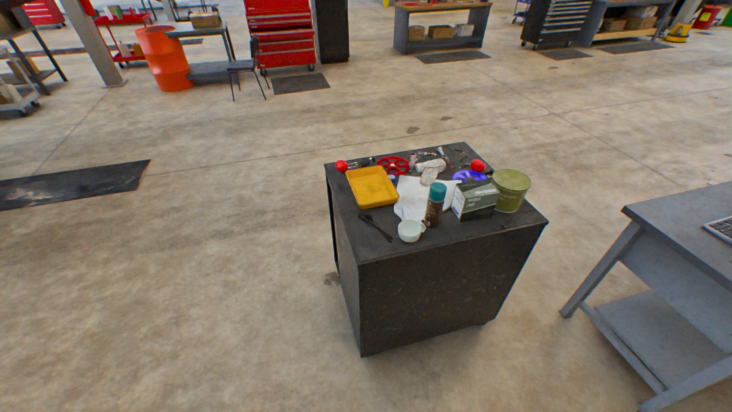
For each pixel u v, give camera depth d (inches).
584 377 69.62
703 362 63.51
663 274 58.37
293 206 115.23
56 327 80.30
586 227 105.03
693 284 54.05
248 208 114.71
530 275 90.58
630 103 180.46
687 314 55.78
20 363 73.56
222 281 90.41
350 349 75.03
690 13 300.90
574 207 112.76
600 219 107.87
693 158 136.00
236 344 76.32
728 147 142.50
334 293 86.87
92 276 92.37
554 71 223.95
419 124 163.91
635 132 154.30
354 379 69.93
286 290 87.82
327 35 229.23
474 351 74.28
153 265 95.19
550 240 100.80
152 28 193.17
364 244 48.97
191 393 68.21
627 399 66.23
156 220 110.46
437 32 260.95
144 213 113.37
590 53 256.13
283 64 219.92
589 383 68.68
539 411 64.78
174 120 171.40
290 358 73.61
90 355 74.76
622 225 105.52
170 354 74.69
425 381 69.43
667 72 219.25
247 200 118.22
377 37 306.01
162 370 71.94
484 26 260.60
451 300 61.95
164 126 166.05
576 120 165.02
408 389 68.25
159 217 111.63
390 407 65.69
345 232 52.17
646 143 146.15
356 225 52.22
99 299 86.41
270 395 67.71
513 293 86.12
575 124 161.59
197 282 90.26
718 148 141.96
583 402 65.92
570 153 140.40
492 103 183.02
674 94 189.56
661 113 170.02
